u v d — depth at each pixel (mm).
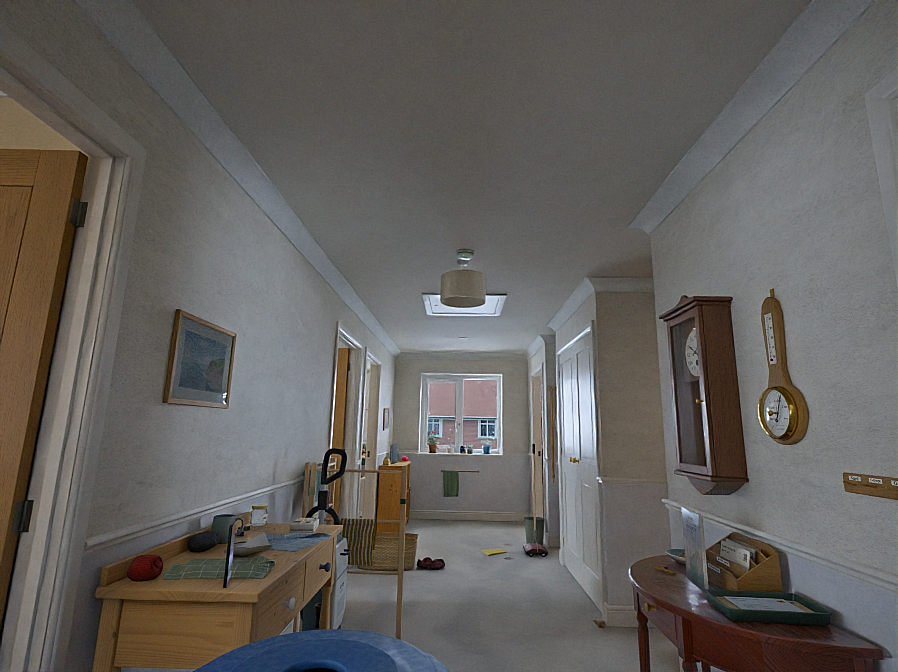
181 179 1658
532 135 1831
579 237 2780
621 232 2700
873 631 1130
